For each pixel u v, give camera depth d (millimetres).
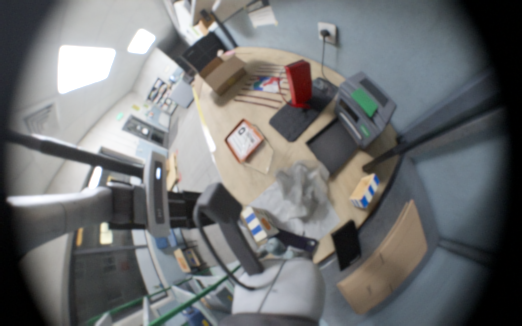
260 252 116
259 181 347
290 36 294
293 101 330
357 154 232
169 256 1043
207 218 585
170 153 2591
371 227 157
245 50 652
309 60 362
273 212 309
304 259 53
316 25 134
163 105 2944
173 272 856
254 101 422
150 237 923
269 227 250
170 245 1183
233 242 54
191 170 1866
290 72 206
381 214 145
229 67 382
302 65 190
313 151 294
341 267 159
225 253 1265
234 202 65
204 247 1433
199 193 599
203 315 205
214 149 454
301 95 296
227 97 508
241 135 399
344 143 254
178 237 1561
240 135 401
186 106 2595
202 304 259
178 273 926
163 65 1688
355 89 142
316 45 242
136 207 150
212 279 675
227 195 62
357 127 196
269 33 358
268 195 325
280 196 312
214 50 897
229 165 404
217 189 57
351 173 235
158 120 2684
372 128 135
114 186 73
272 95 393
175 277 806
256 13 211
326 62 294
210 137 483
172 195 411
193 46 651
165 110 3167
